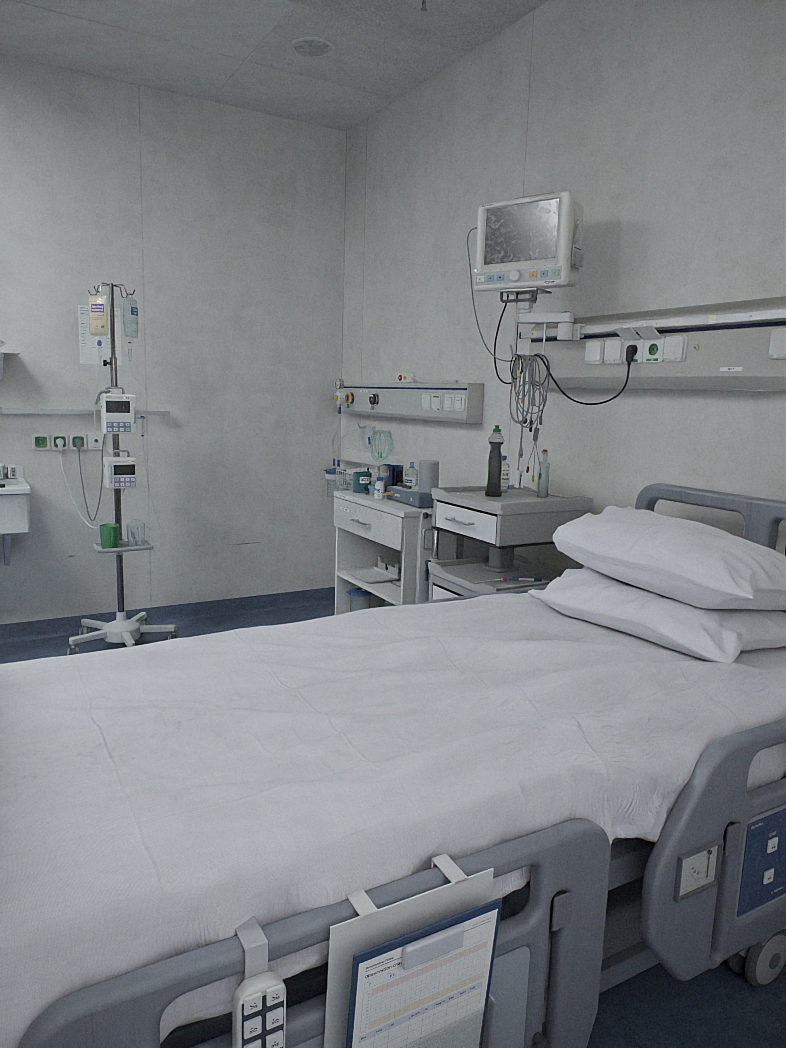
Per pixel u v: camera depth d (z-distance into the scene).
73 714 1.294
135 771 1.115
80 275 3.818
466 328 3.475
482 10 2.972
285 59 3.465
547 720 1.262
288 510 4.603
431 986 0.964
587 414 2.833
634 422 2.636
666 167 2.459
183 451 4.223
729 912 1.374
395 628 1.839
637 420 2.624
